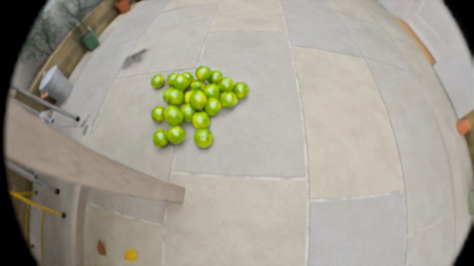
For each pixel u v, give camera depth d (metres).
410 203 0.432
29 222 0.372
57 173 0.103
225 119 0.590
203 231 0.447
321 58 0.716
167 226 0.450
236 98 0.571
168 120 0.503
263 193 0.489
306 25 0.843
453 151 0.494
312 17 0.895
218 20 0.875
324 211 0.458
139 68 0.732
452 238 0.311
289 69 0.682
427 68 0.768
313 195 0.480
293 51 0.733
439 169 0.467
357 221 0.435
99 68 0.786
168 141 0.538
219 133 0.569
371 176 0.490
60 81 0.616
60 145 0.109
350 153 0.527
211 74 0.582
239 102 0.617
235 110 0.603
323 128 0.567
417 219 0.401
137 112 0.619
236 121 0.586
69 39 0.693
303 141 0.550
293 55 0.722
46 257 0.317
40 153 0.081
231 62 0.705
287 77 0.663
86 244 0.397
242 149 0.545
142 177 0.277
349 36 0.818
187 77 0.610
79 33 0.722
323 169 0.510
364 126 0.567
